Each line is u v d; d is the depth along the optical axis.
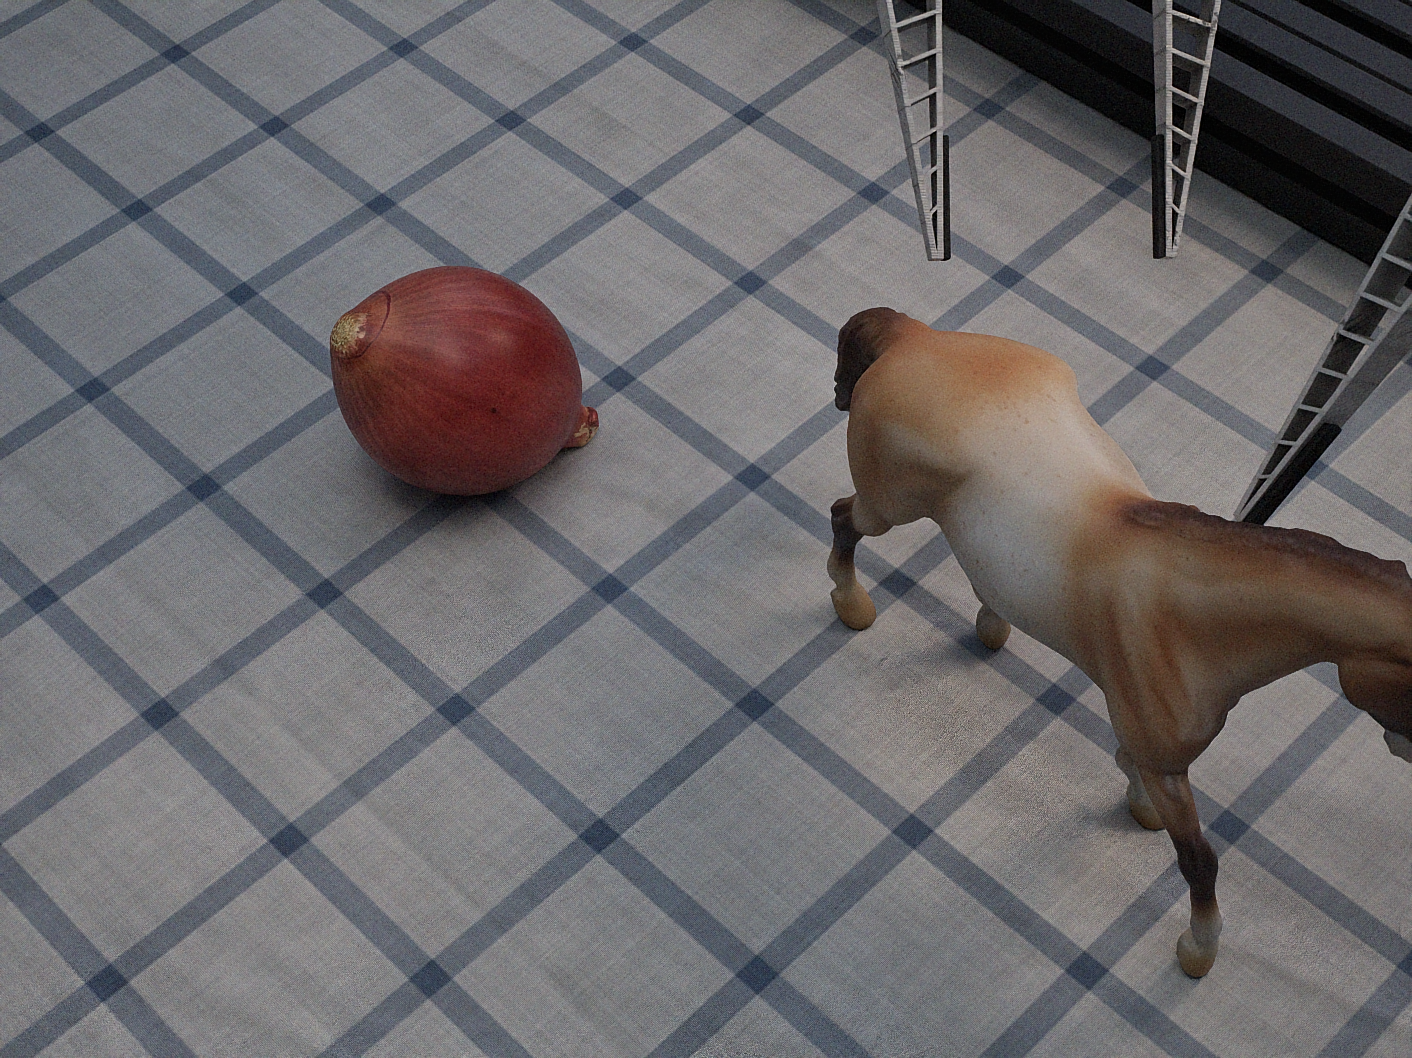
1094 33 0.791
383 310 0.658
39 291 0.775
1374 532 0.686
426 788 0.639
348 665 0.668
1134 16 0.786
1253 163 0.772
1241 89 0.759
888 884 0.614
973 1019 0.587
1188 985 0.591
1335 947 0.597
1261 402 0.722
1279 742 0.639
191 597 0.687
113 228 0.794
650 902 0.613
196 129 0.827
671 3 0.865
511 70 0.842
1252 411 0.719
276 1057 0.587
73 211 0.801
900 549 0.688
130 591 0.689
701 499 0.704
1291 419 0.516
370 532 0.701
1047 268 0.764
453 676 0.664
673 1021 0.590
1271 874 0.611
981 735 0.644
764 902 0.612
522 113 0.826
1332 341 0.508
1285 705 0.647
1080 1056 0.579
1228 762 0.635
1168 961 0.596
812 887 0.614
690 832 0.627
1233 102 0.761
